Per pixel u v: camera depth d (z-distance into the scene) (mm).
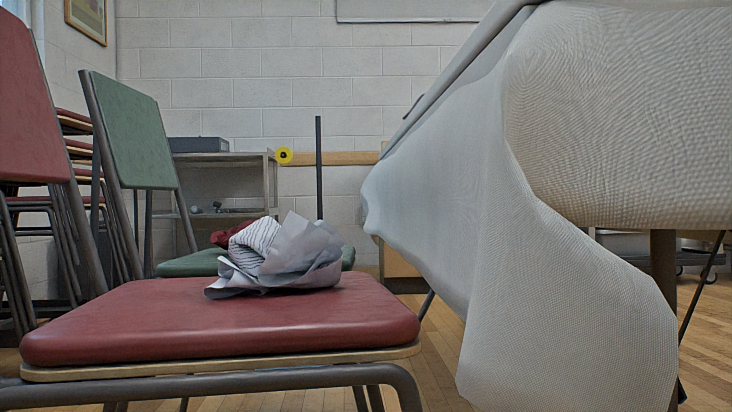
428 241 843
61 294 2774
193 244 1358
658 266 588
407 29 3775
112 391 450
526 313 311
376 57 3768
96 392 448
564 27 397
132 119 1175
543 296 304
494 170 336
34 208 1836
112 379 489
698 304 2821
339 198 3771
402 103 3780
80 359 473
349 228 3776
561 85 379
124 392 451
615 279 281
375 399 898
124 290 720
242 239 667
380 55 3769
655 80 408
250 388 466
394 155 1527
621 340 281
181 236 3728
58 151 758
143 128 1222
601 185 392
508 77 347
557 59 381
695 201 402
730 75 409
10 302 1593
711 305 2789
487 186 353
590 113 390
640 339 277
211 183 3732
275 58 3739
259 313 554
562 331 298
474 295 355
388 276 3215
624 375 283
